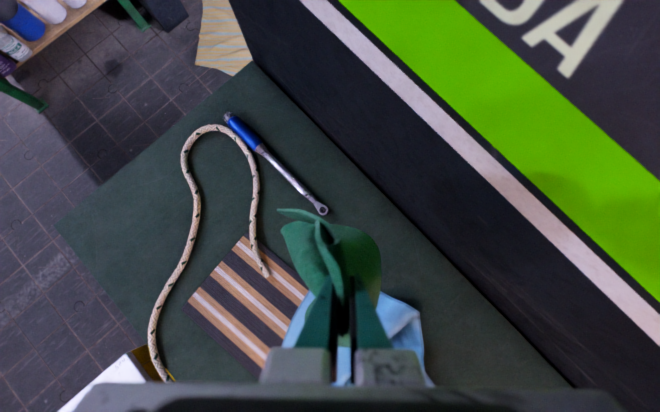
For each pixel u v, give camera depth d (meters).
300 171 0.596
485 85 0.214
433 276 0.564
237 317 0.553
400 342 0.543
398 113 0.336
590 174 0.200
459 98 0.244
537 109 0.195
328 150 0.602
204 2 1.621
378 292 0.227
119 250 0.577
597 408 0.056
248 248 0.571
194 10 1.623
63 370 1.361
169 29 1.594
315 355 0.078
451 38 0.208
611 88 0.153
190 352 0.549
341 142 0.583
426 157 0.359
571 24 0.146
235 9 0.509
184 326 0.555
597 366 0.406
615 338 0.321
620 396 0.418
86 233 0.583
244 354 0.543
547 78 0.175
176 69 1.573
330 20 0.309
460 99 0.244
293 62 0.476
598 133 0.175
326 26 0.323
